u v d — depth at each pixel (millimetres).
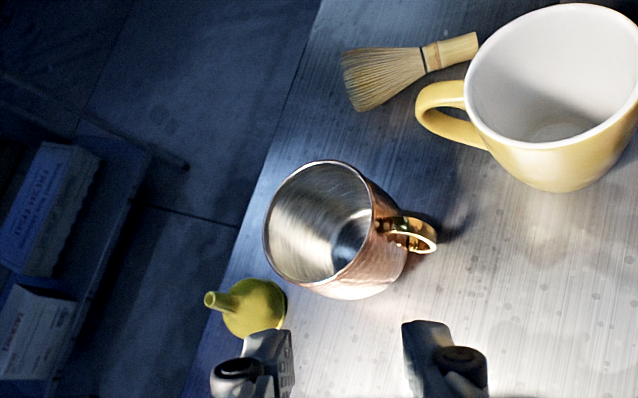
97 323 1954
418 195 364
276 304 387
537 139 321
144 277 1891
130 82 2559
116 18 2974
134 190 1772
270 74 1908
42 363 1605
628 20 217
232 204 1756
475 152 350
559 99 304
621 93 257
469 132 310
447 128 307
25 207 1879
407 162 380
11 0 4524
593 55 257
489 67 266
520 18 249
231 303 367
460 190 346
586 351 268
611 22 225
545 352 279
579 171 242
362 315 354
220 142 1931
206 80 2153
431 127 303
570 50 264
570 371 269
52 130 2073
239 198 1747
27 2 4199
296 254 357
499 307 302
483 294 311
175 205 1947
